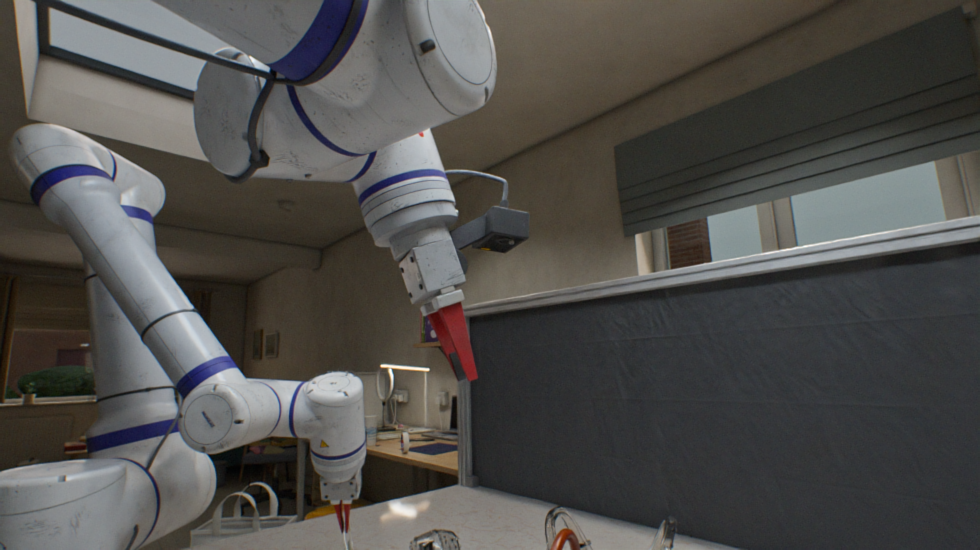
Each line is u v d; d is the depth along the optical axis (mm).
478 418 1794
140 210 913
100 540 633
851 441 952
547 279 2619
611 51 1953
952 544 826
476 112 2406
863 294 963
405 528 1293
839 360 982
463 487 1730
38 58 2364
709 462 1154
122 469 681
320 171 415
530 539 1187
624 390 1354
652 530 1221
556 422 1519
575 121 2521
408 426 3386
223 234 4355
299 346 5200
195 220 3952
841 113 1621
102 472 644
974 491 815
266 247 4610
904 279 915
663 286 1254
